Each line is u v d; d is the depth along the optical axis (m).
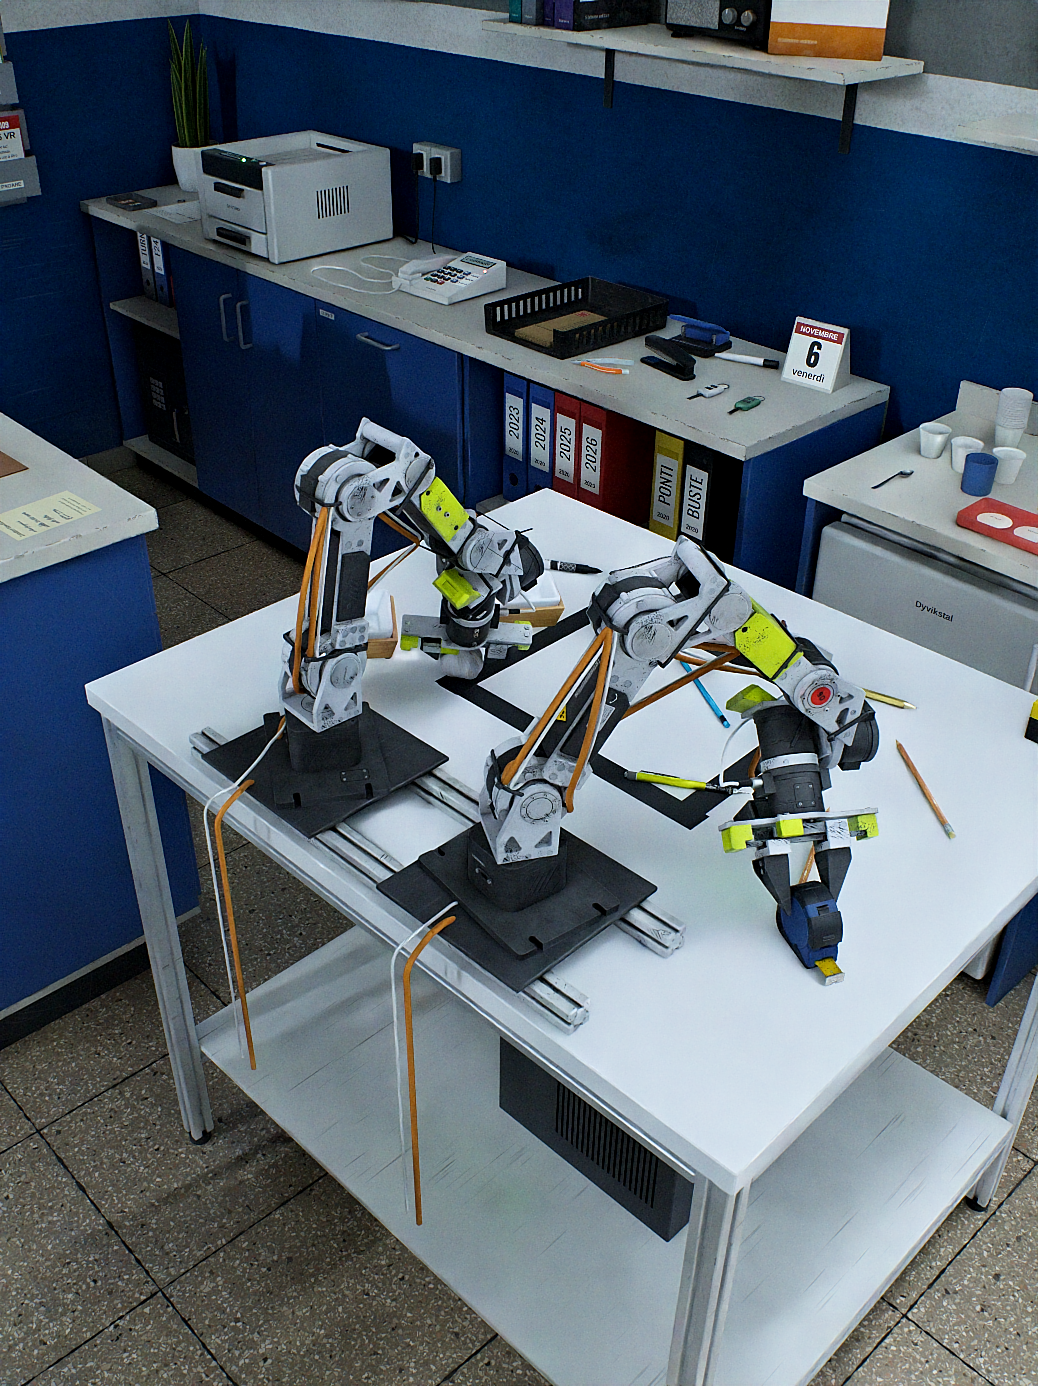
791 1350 1.688
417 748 1.559
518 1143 1.957
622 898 1.346
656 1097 1.180
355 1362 1.905
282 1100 2.018
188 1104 2.153
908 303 2.652
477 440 3.107
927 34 2.410
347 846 1.418
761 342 2.959
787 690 1.273
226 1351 1.915
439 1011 2.175
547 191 3.263
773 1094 1.184
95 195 4.066
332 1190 2.150
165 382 4.208
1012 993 2.528
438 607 1.909
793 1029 1.248
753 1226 1.842
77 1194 2.135
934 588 2.240
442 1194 1.882
